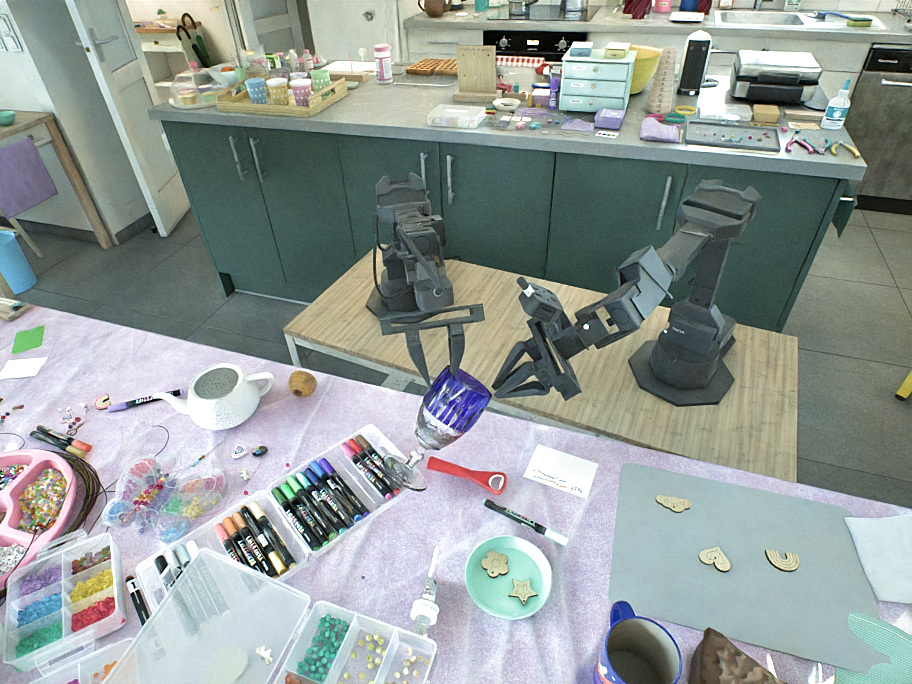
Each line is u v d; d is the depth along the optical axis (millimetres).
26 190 2580
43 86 2601
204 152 2158
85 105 2809
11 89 2688
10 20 2421
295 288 2560
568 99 1759
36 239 3277
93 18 2582
